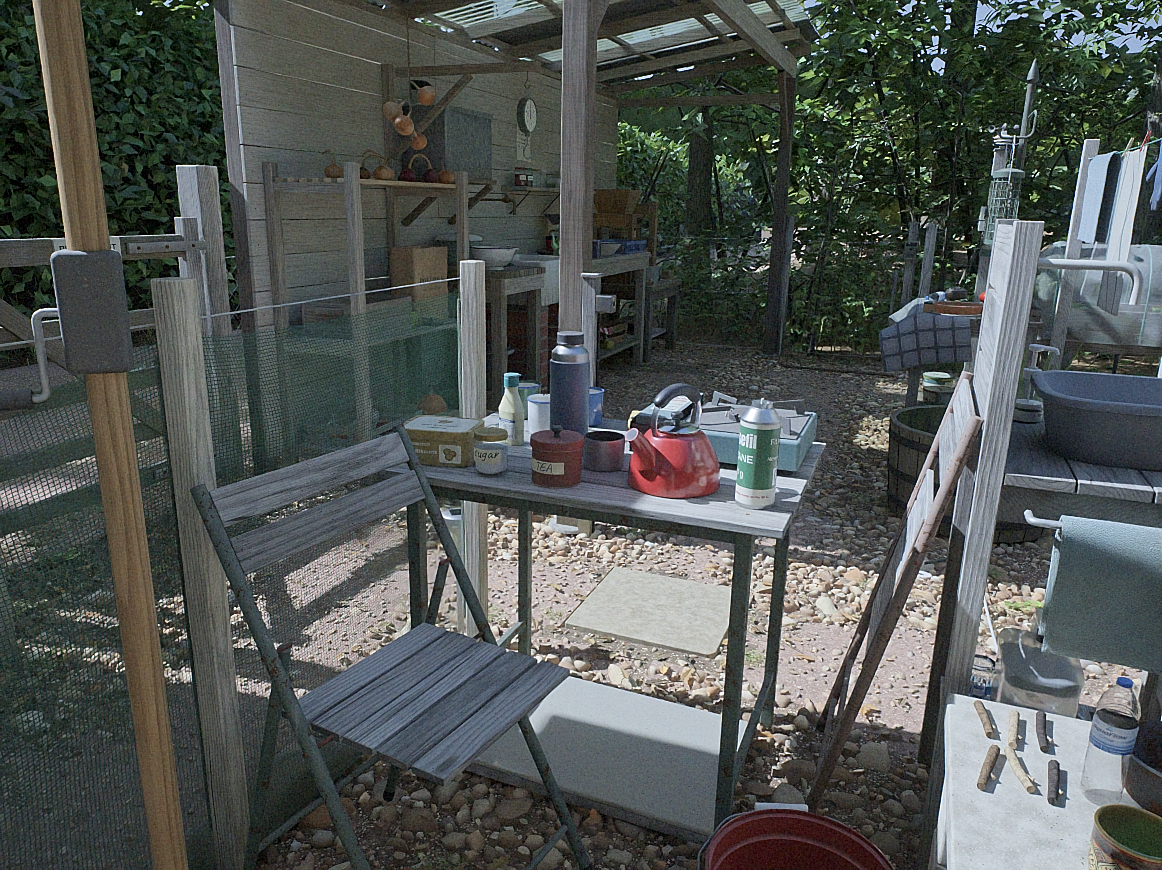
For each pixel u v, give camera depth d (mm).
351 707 1306
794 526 3356
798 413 1806
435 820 1738
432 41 4576
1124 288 7081
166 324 1226
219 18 3327
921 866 1551
